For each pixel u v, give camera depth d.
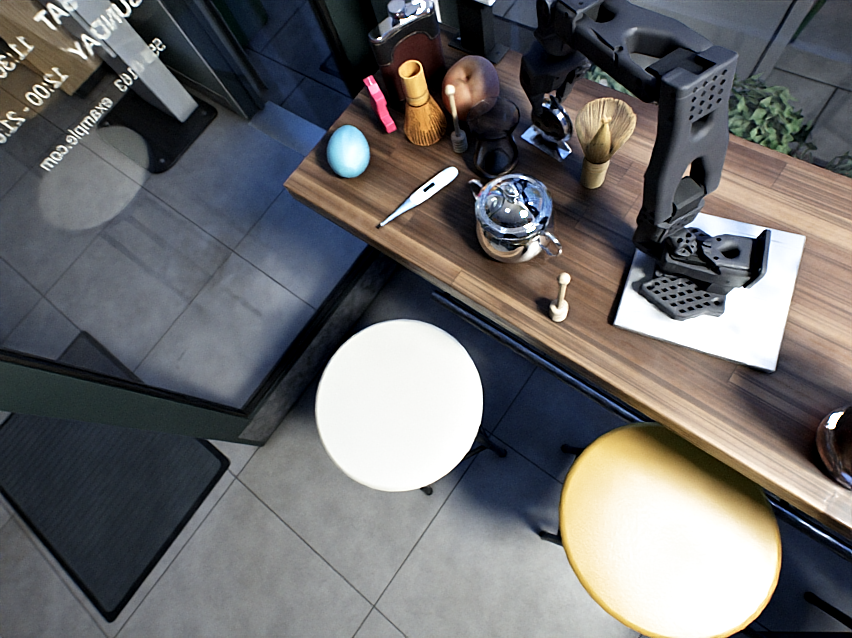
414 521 1.432
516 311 0.584
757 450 0.490
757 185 0.576
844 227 0.542
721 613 0.690
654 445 0.774
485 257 0.614
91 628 1.516
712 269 0.485
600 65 0.411
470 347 1.565
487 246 0.571
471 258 0.617
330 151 0.648
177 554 1.537
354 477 0.850
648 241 0.529
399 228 0.651
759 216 0.564
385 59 0.641
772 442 0.490
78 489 1.667
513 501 1.398
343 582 1.417
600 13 0.427
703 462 0.753
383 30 0.615
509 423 1.468
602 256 0.585
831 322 0.514
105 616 1.517
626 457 0.777
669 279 0.534
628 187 0.606
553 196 0.622
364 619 1.376
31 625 1.556
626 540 0.742
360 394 0.897
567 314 0.571
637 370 0.536
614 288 0.570
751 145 0.593
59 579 1.586
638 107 0.639
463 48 0.724
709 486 0.743
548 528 1.358
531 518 1.375
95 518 1.620
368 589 1.398
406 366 0.897
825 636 0.984
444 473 0.826
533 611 1.303
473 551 1.377
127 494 1.626
